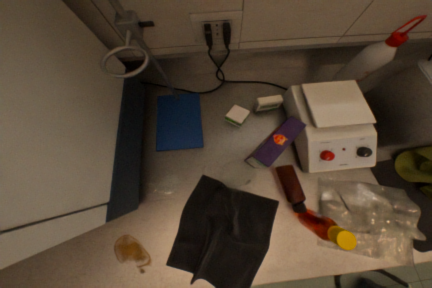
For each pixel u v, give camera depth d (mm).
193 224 333
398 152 390
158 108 419
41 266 307
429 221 334
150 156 386
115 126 291
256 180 367
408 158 381
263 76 473
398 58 485
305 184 364
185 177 369
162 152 390
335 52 434
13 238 136
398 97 322
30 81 163
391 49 440
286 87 459
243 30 355
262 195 355
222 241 323
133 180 326
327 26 364
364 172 373
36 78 169
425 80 276
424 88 279
